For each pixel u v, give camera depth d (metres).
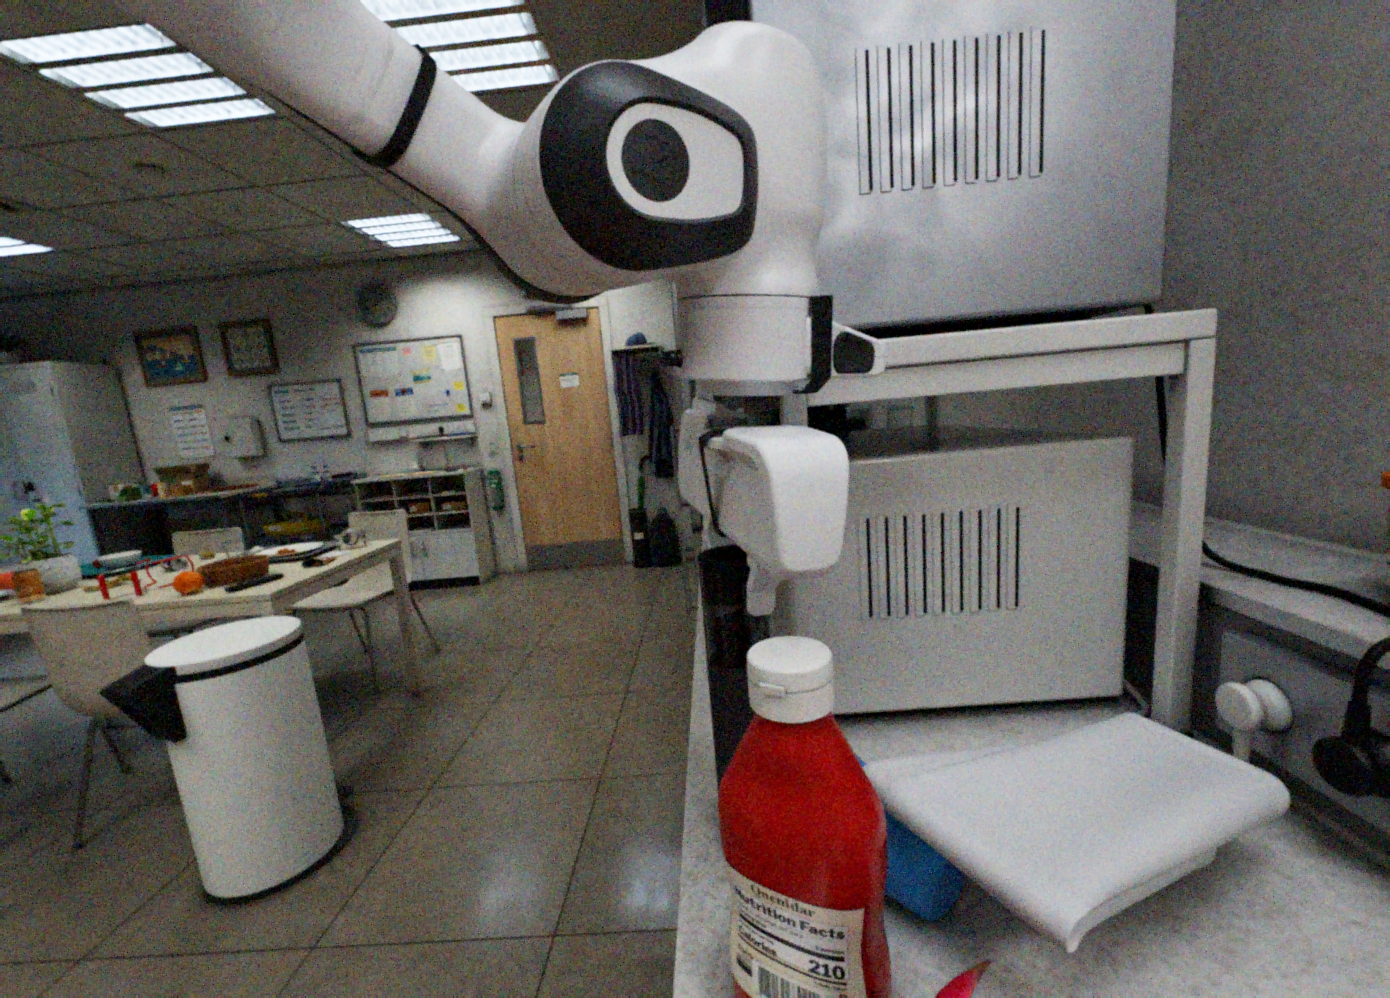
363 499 4.495
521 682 2.752
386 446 4.692
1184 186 0.674
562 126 0.247
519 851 1.660
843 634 0.549
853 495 0.525
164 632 2.597
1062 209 0.466
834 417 1.154
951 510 0.524
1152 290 0.475
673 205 0.264
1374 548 0.507
